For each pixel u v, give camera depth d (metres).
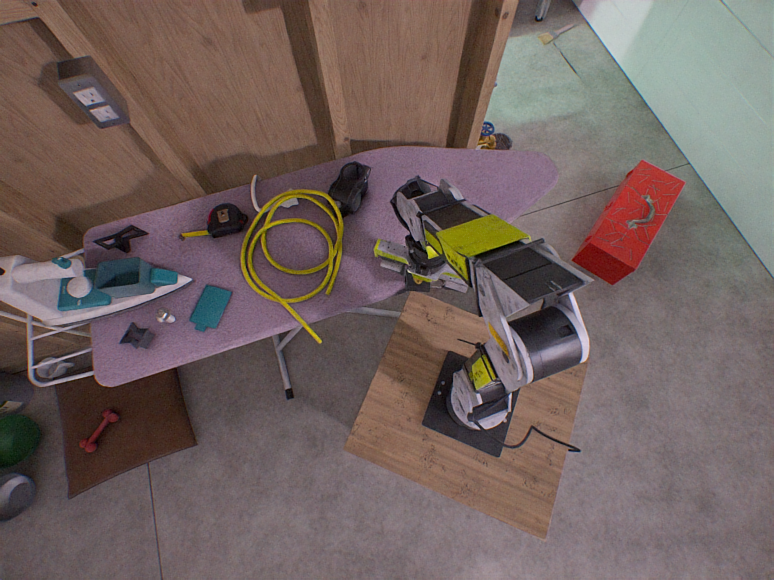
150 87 0.855
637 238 1.644
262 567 1.393
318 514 1.450
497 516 0.663
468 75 1.113
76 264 0.697
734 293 1.755
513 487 0.678
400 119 1.194
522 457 0.695
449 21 0.951
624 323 1.705
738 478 1.497
